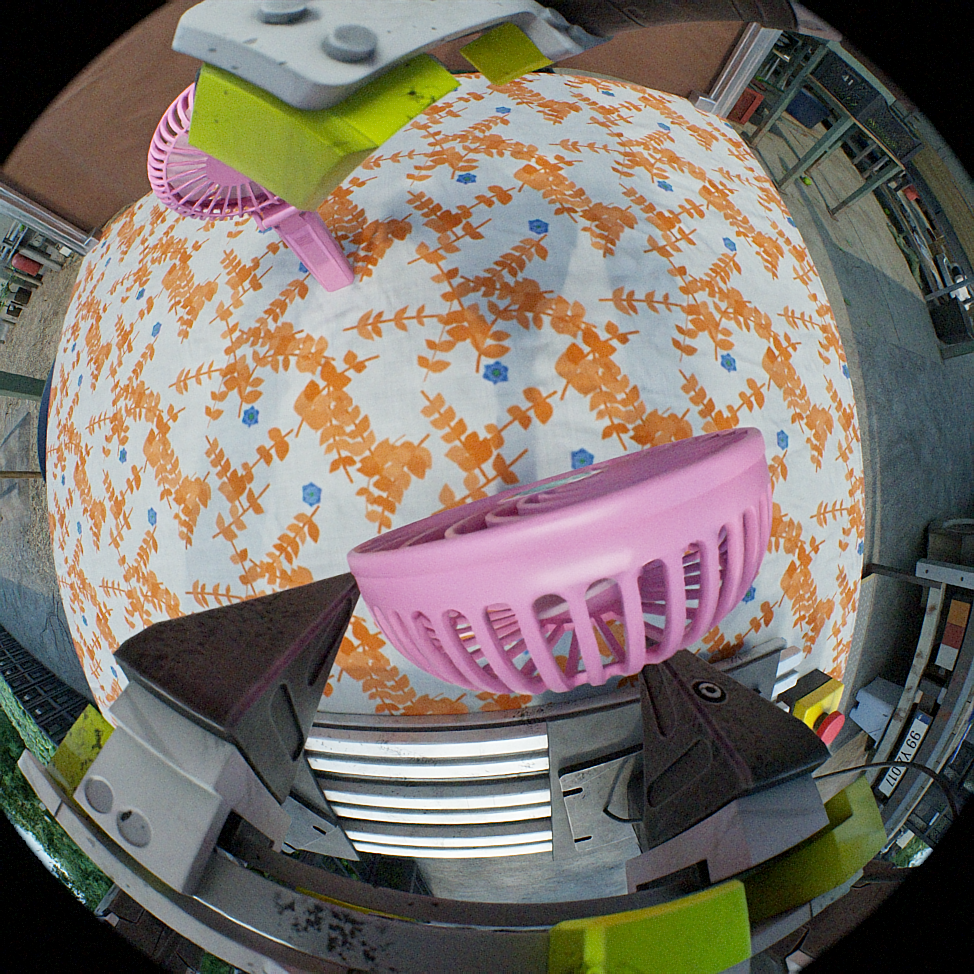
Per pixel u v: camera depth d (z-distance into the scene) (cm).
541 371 25.9
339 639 7.6
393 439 26.1
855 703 100.9
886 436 99.2
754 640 26.0
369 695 26.4
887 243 95.9
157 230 26.1
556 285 25.8
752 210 25.3
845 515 25.7
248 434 26.2
